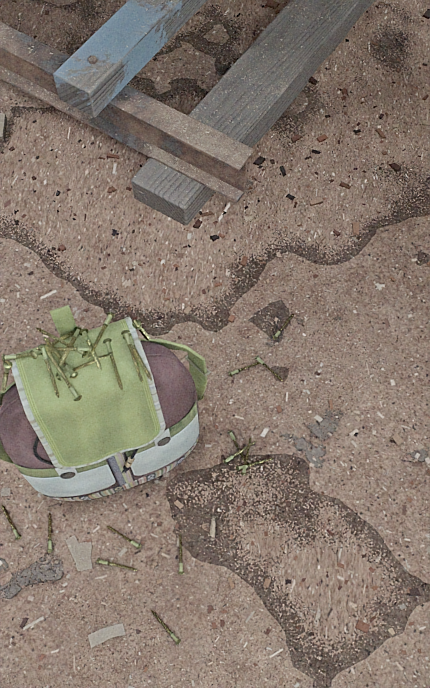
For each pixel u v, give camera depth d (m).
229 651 1.217
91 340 0.952
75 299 1.491
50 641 1.222
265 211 1.566
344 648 1.220
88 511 1.312
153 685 1.195
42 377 0.930
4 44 1.524
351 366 1.433
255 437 1.371
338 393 1.409
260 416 1.389
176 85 1.732
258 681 1.198
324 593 1.248
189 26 1.803
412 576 1.269
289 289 1.504
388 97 1.705
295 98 1.717
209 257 1.523
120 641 1.222
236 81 1.631
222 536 1.294
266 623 1.235
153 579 1.264
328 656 1.214
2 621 1.234
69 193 1.580
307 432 1.376
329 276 1.517
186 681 1.198
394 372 1.428
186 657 1.213
